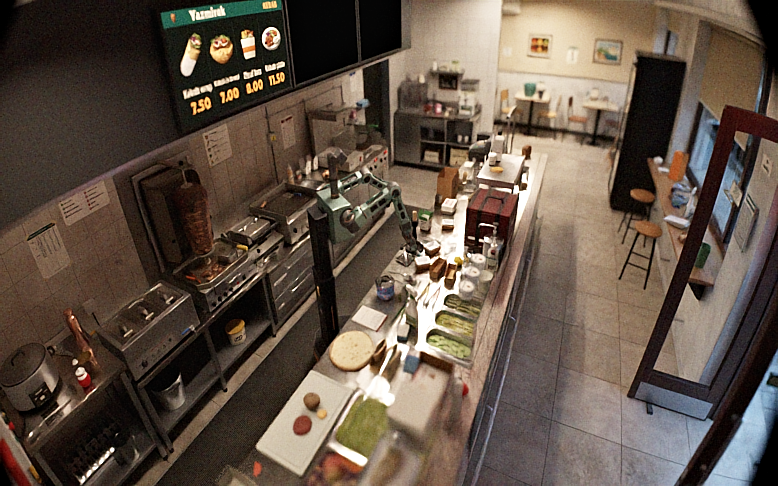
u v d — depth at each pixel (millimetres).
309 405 1946
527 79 8275
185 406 2891
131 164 1867
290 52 2640
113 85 1650
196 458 2756
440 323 2514
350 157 4638
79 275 2534
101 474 2409
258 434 2922
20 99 1289
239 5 2158
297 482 1700
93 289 2648
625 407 2915
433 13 6236
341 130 5245
